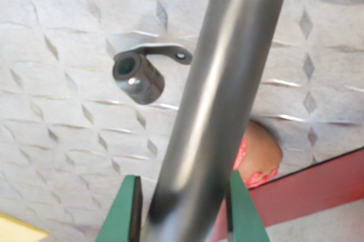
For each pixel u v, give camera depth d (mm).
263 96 495
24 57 517
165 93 519
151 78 455
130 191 252
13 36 497
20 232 841
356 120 496
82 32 475
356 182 518
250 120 523
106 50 487
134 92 455
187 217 238
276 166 522
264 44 207
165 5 433
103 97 542
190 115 220
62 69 520
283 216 571
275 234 566
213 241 638
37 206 768
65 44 492
